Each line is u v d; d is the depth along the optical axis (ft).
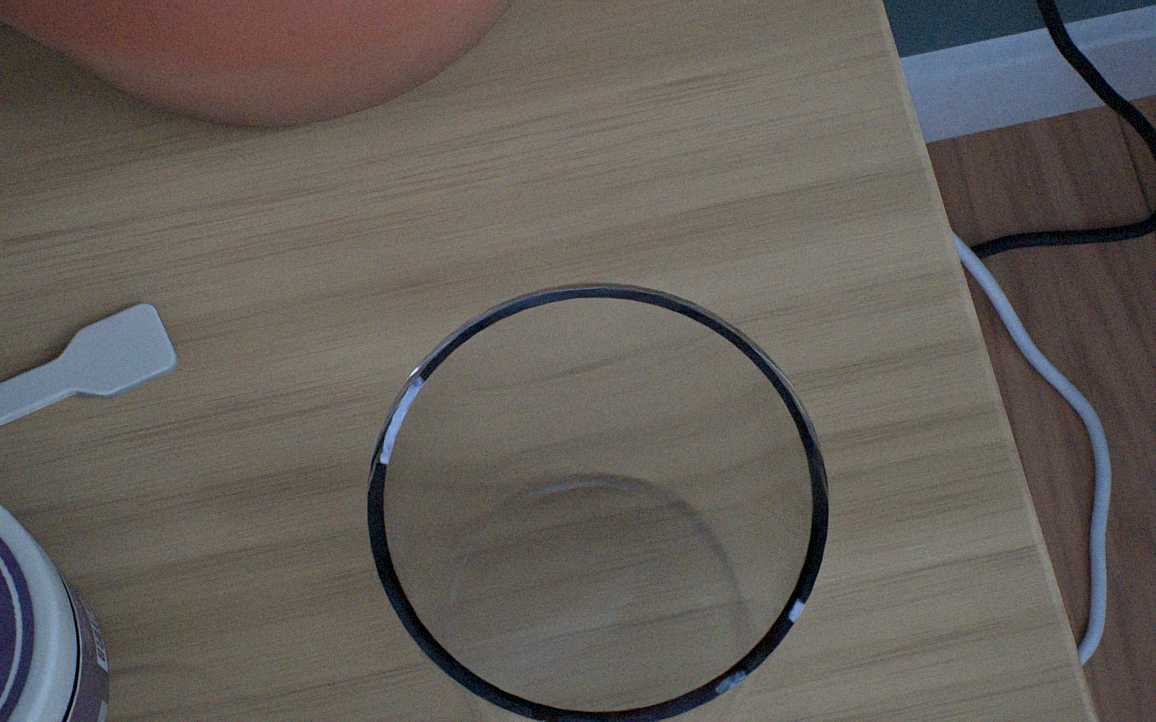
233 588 1.486
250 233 1.563
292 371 1.532
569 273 1.553
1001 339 3.414
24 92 1.597
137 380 1.519
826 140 1.584
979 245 3.441
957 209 3.480
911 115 1.590
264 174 1.577
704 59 1.603
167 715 1.460
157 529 1.498
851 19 1.613
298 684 1.466
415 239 1.561
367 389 1.528
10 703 1.299
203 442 1.517
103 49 1.352
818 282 1.551
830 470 1.509
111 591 1.485
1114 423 3.373
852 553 1.492
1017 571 1.488
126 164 1.580
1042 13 3.008
